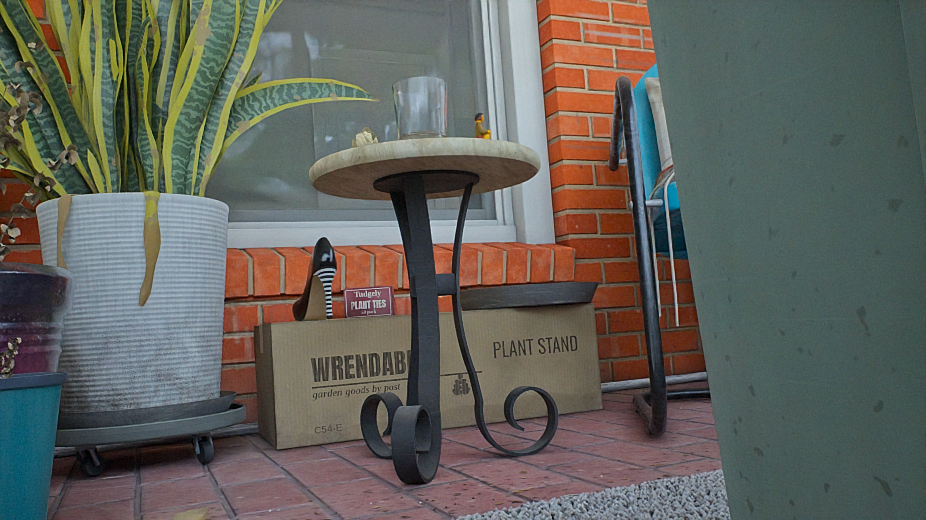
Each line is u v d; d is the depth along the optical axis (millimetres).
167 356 1279
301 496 998
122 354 1250
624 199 2170
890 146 116
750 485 156
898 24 113
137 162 1356
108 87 1296
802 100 132
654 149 1794
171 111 1349
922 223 112
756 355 149
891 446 121
